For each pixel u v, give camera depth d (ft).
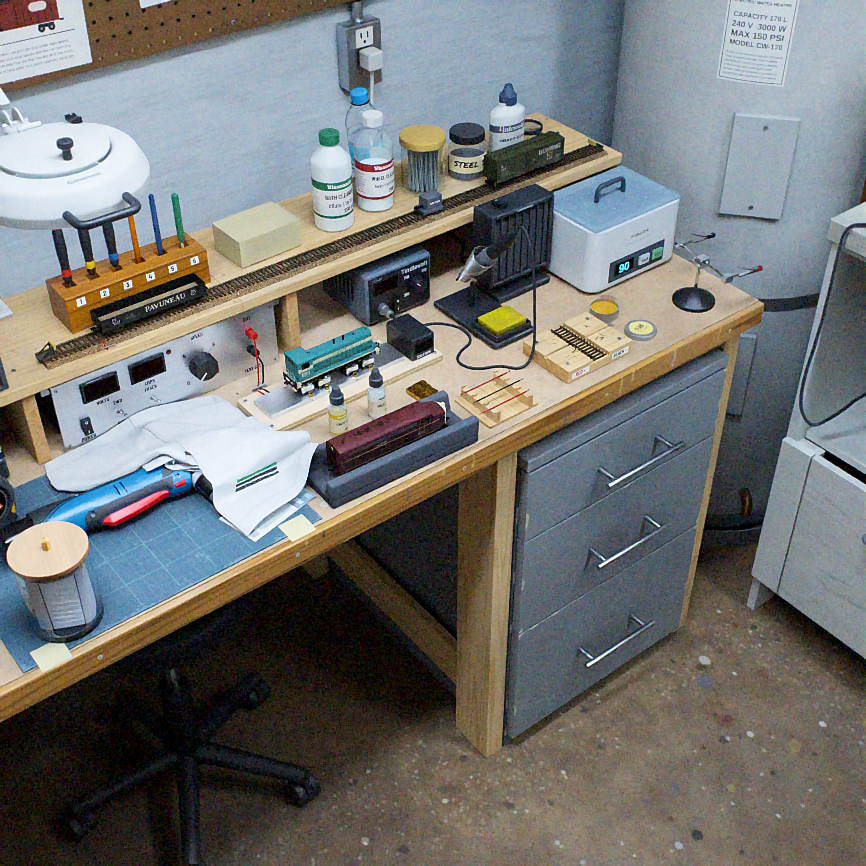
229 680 7.537
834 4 6.170
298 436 5.209
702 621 7.905
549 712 7.141
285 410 5.441
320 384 5.544
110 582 4.677
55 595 4.345
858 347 6.954
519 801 6.846
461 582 6.419
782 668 7.593
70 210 3.627
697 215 7.088
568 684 7.110
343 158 5.733
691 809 6.800
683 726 7.248
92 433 5.312
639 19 6.848
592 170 6.516
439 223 6.003
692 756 7.079
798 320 7.441
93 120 5.871
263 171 6.658
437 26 6.906
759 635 7.808
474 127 6.294
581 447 5.884
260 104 6.425
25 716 7.326
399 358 5.748
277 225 5.700
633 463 6.278
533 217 6.132
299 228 5.769
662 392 6.099
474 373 5.757
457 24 6.991
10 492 4.853
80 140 3.791
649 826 6.716
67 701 7.414
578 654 6.994
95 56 5.636
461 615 6.579
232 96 6.292
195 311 5.372
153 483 4.937
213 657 7.683
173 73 6.012
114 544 4.842
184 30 5.852
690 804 6.825
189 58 6.026
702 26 6.453
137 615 4.552
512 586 6.272
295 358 5.397
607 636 7.112
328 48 6.515
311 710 7.353
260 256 5.695
